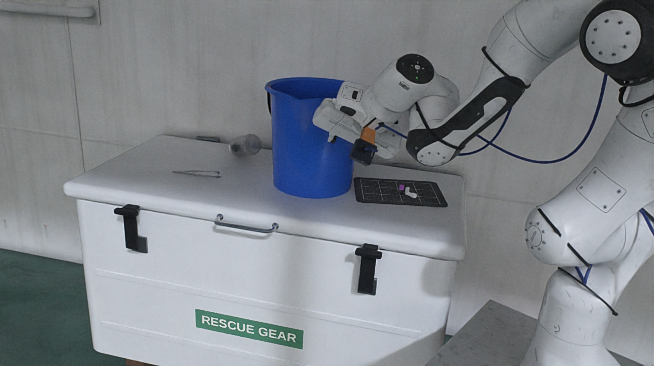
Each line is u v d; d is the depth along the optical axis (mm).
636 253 847
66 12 1668
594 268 897
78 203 1377
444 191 1467
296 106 1257
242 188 1392
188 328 1435
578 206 804
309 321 1336
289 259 1286
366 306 1282
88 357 1625
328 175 1341
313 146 1300
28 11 1700
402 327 1279
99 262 1426
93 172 1428
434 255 1183
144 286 1419
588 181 806
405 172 1591
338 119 1119
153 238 1358
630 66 676
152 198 1308
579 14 756
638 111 729
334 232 1220
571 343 899
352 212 1297
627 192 768
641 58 665
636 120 732
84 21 1748
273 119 1344
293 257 1281
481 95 873
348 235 1214
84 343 1683
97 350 1544
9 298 1876
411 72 951
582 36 706
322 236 1231
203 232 1316
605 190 783
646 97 717
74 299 1896
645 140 728
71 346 1666
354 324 1303
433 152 972
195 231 1320
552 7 771
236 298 1358
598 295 867
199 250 1338
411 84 949
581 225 797
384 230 1215
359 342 1323
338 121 1129
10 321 1760
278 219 1246
